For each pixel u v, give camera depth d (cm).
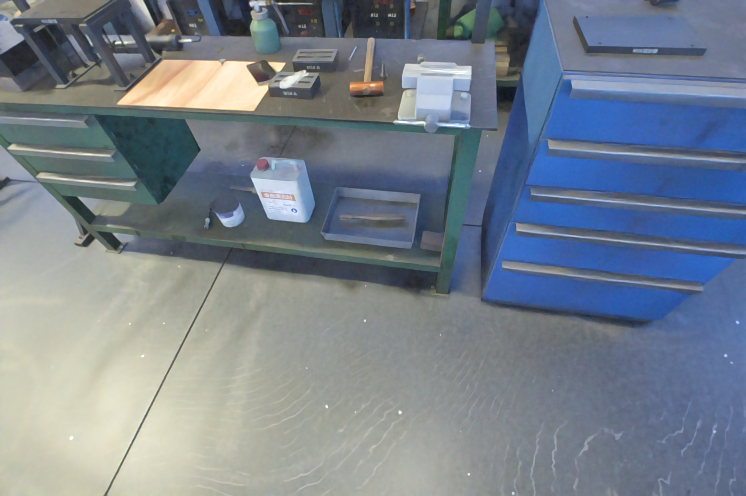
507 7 266.9
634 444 115.0
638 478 109.5
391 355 137.7
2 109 113.5
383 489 112.1
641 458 112.6
